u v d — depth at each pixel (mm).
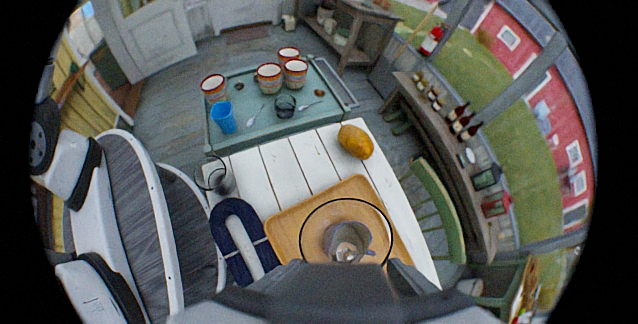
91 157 118
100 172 139
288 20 1815
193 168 1061
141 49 985
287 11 1962
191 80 1396
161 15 827
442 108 1117
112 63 874
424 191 1282
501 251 720
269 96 590
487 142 864
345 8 1071
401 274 95
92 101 456
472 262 1005
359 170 478
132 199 169
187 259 322
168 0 726
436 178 421
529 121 2517
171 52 1315
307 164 461
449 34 803
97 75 1259
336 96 617
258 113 552
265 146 464
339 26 1959
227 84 578
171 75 1400
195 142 1142
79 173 87
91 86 403
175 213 364
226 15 1651
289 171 446
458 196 1057
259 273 330
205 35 1733
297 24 2160
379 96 1658
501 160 1761
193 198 393
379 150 518
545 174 1791
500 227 771
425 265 384
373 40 1572
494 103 696
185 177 412
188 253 330
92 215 95
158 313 104
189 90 1339
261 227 352
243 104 559
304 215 400
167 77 1382
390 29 1191
